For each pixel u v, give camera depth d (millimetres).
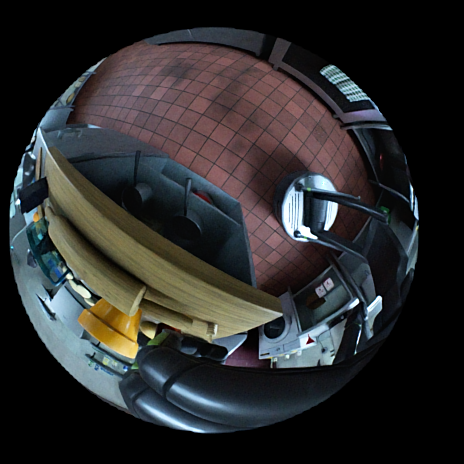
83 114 508
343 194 402
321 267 1197
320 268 1206
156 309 151
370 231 281
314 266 1201
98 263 132
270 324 1326
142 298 156
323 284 1074
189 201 540
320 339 793
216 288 154
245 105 614
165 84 521
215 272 176
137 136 792
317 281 1054
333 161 667
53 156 79
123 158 390
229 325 210
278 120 631
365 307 147
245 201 983
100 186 356
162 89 552
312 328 703
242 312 177
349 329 132
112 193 461
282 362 959
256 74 412
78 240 128
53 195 123
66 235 113
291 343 802
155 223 567
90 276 115
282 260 1206
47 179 103
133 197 546
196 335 278
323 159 690
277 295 1499
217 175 916
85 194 120
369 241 287
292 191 661
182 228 602
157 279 160
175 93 585
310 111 501
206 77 488
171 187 519
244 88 525
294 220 742
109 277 130
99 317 124
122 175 457
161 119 718
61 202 127
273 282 1375
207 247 642
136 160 366
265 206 978
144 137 799
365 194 672
